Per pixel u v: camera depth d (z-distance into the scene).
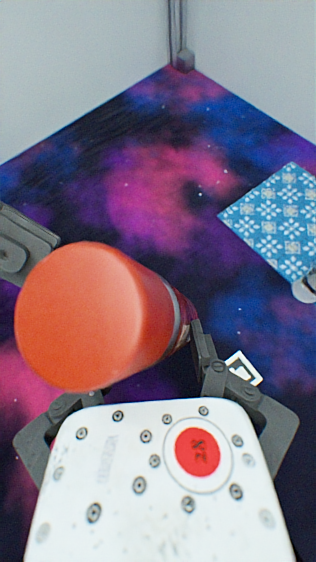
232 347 0.412
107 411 0.127
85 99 0.651
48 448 0.128
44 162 0.628
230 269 0.463
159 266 0.483
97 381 0.087
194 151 0.581
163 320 0.108
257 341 0.411
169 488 0.095
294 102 0.527
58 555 0.084
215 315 0.435
